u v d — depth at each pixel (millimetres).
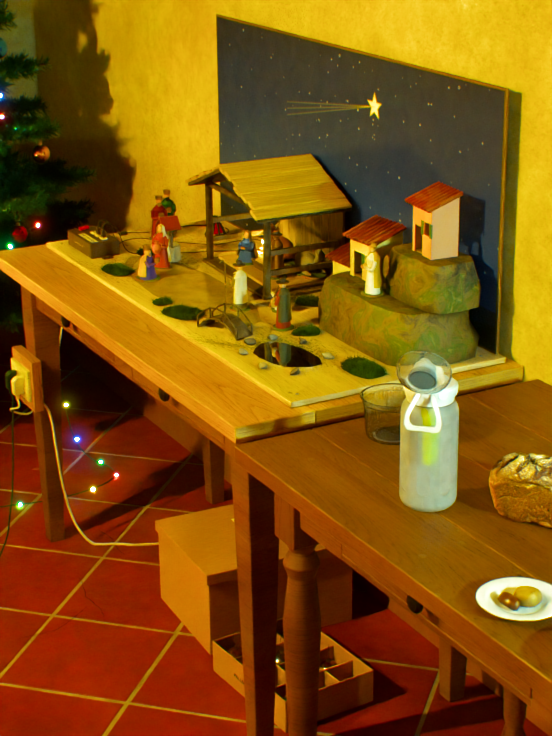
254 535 2948
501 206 2991
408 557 2315
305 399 2882
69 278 3647
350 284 3202
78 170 4568
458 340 3038
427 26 3159
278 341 3181
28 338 3894
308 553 2729
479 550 2334
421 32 3181
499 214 3000
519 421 2803
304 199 3413
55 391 3932
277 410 2864
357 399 2911
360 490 2536
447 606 2182
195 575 3539
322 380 2972
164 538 3677
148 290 3513
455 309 3025
